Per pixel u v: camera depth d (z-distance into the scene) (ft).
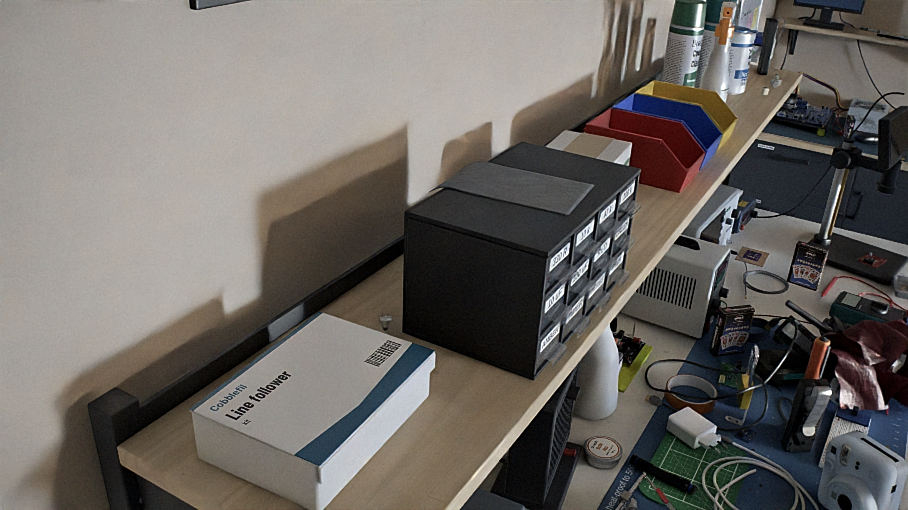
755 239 6.306
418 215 2.436
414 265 2.519
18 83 1.763
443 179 3.656
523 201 2.557
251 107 2.445
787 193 9.874
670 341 4.919
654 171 3.893
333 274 3.082
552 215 2.476
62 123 1.889
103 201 2.056
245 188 2.519
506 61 3.896
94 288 2.104
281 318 2.592
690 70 5.078
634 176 2.829
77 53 1.873
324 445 1.900
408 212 2.452
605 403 4.136
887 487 3.322
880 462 3.337
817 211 9.764
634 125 4.210
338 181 2.948
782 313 5.280
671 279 4.864
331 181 2.910
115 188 2.079
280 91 2.540
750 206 6.418
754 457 3.970
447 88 3.465
